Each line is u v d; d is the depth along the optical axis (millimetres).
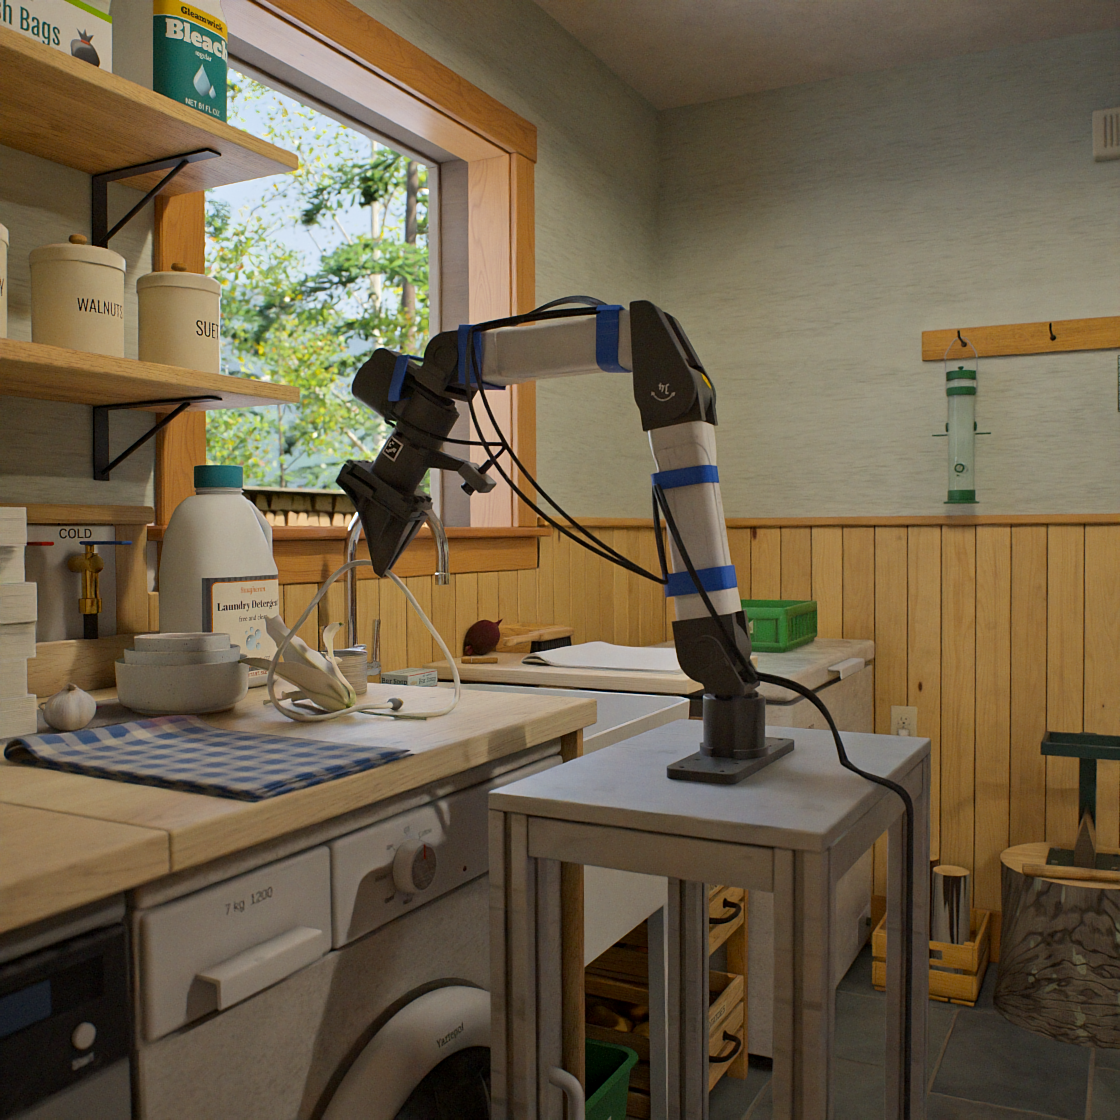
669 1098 1372
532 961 999
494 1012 1008
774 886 878
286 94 2210
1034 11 2699
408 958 1100
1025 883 2558
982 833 2964
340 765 958
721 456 3293
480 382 1145
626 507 3153
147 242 1616
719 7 2691
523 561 2590
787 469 3202
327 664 1297
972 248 2955
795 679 2336
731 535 3273
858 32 2826
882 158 3058
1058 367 2864
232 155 1457
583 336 1155
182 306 1446
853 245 3101
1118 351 2798
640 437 3240
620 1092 1839
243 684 1305
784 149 3185
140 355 1463
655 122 3338
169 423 1636
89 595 1463
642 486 3255
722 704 1100
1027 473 2905
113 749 1043
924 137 3005
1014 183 2902
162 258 1621
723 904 2199
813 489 3168
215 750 1037
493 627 2356
